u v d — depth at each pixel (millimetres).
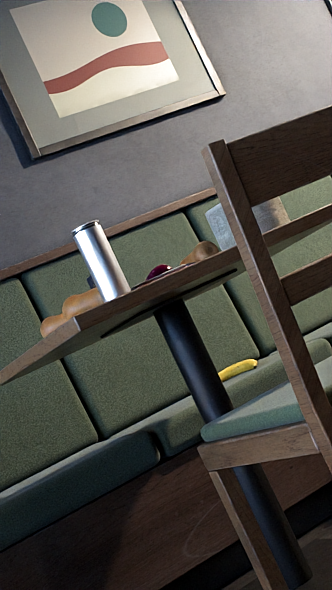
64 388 2662
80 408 2661
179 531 2288
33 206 2900
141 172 3086
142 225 2948
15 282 2723
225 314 2934
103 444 2445
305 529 2485
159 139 3147
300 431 1348
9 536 2103
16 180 2899
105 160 3043
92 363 2719
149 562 2238
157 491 2292
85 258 1709
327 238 3180
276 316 1295
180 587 2305
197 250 2003
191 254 2036
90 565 2179
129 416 2702
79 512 2200
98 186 3009
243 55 3381
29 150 2918
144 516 2262
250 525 1632
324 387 1380
